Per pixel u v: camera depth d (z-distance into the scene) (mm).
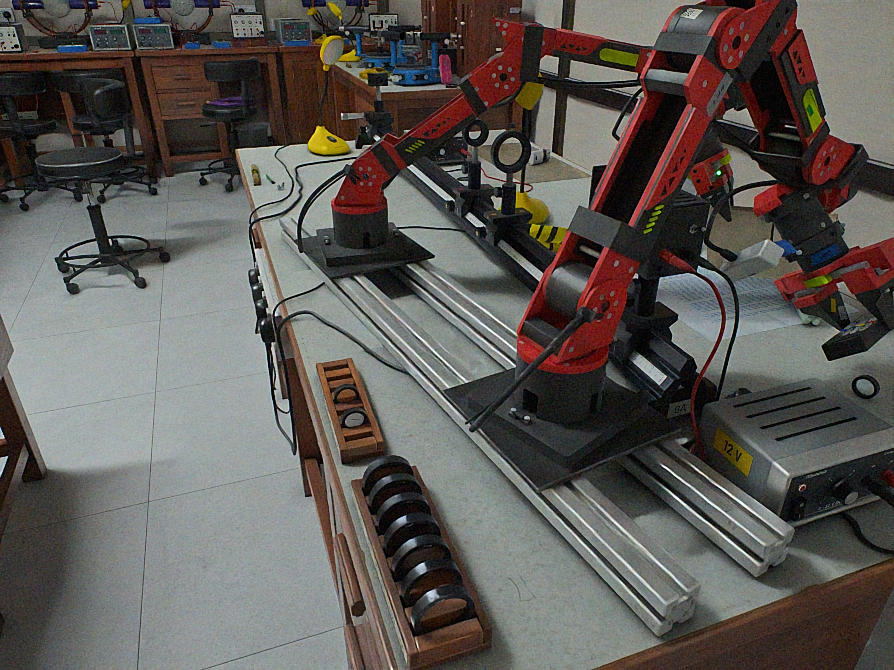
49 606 1566
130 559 1693
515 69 943
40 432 2158
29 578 1638
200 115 4757
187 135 5330
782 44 620
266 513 1840
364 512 604
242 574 1652
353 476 686
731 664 711
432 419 774
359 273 1039
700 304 1049
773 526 568
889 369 879
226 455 2060
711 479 620
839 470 606
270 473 1987
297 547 1731
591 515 578
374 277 1136
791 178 769
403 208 1473
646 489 671
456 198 1279
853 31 1635
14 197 4407
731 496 601
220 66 4172
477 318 908
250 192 1575
